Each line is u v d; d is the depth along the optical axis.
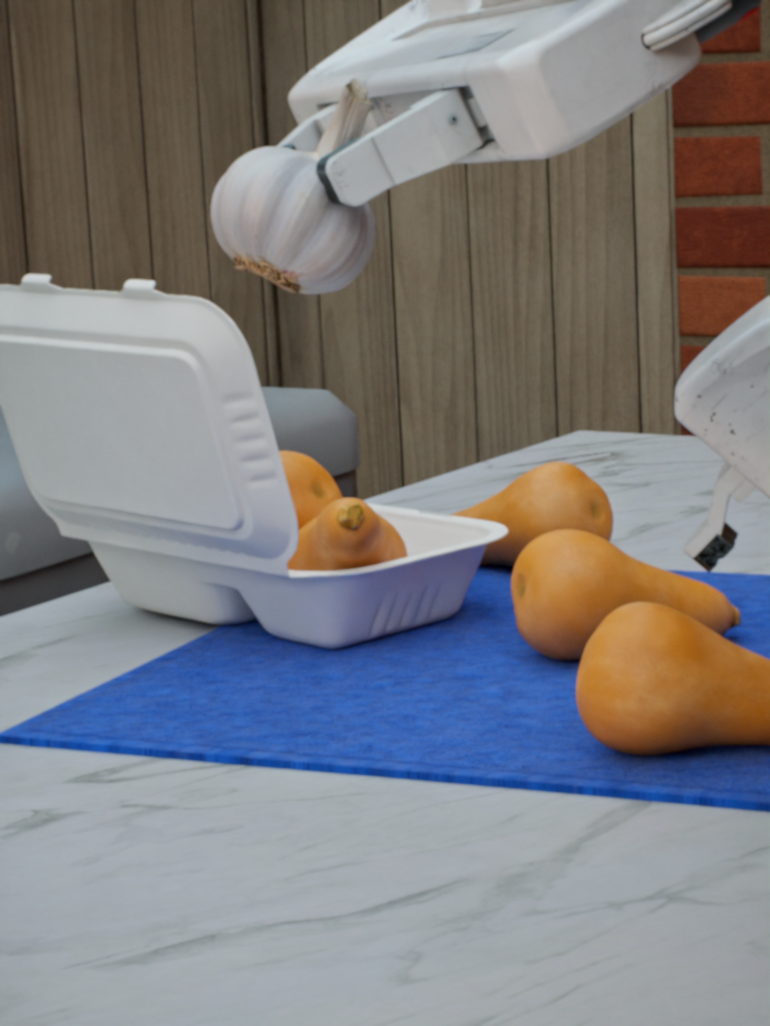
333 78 0.893
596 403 2.707
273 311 2.913
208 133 2.783
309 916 0.903
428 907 0.906
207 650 1.299
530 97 0.757
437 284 2.790
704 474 1.763
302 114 0.919
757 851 0.949
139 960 0.867
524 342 2.743
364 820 1.012
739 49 2.538
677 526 1.582
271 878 0.947
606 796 1.026
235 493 1.221
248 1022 0.807
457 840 0.981
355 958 0.859
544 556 1.215
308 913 0.906
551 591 1.205
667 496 1.686
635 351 2.670
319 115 0.881
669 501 1.668
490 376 2.774
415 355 2.823
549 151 0.765
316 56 2.820
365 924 0.892
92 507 1.326
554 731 1.114
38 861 0.981
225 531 1.245
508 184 2.716
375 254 2.828
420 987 0.829
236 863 0.966
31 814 1.043
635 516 1.622
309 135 0.877
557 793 1.035
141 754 1.121
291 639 1.302
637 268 2.650
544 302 2.721
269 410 1.796
